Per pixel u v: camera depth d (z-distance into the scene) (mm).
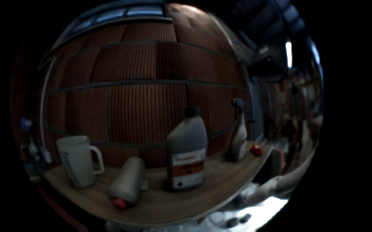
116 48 305
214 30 504
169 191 120
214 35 472
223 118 327
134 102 277
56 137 144
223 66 400
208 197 78
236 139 194
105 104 255
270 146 117
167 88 307
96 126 231
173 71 325
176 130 165
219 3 1083
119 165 216
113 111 257
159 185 144
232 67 424
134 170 148
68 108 207
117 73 285
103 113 247
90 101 242
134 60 307
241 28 955
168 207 69
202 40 415
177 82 319
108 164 206
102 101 254
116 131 245
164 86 306
